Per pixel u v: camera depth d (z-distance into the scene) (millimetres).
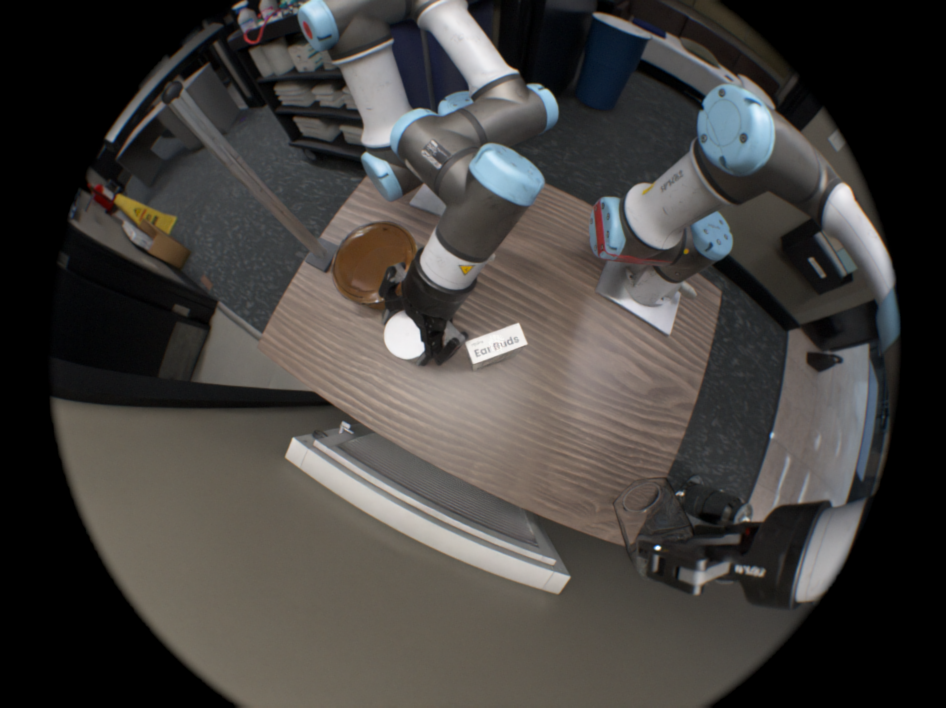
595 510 454
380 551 355
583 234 535
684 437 1212
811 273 772
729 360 1273
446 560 413
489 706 139
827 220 102
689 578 114
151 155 1385
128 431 193
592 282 519
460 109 228
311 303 512
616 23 893
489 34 694
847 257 522
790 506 95
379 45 188
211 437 345
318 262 513
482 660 210
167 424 279
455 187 220
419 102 821
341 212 544
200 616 93
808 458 1156
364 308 510
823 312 922
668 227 265
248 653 94
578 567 569
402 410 482
